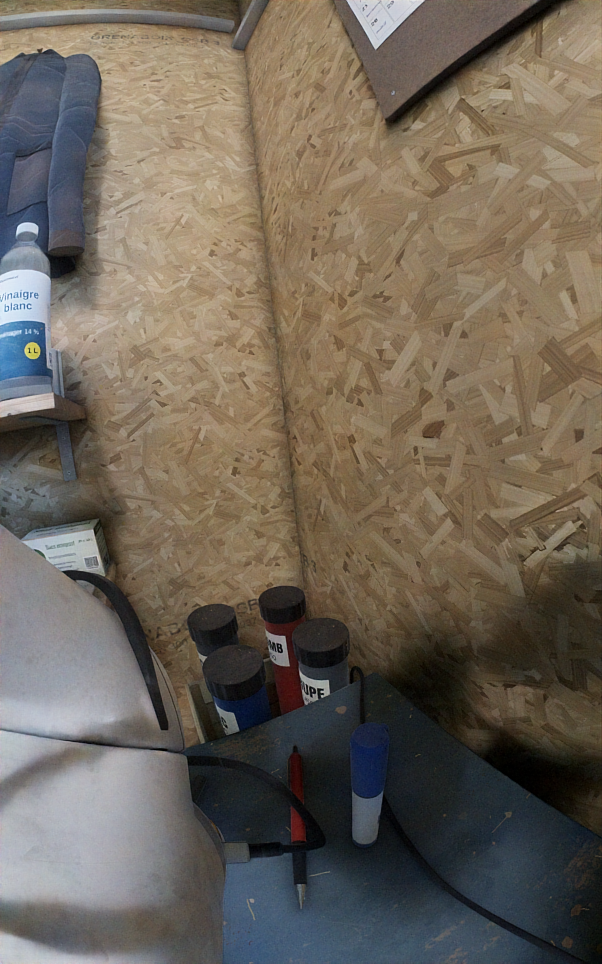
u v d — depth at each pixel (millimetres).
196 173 577
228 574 701
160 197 555
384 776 116
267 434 713
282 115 478
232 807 170
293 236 551
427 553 393
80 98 334
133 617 72
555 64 92
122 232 535
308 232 504
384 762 113
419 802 157
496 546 298
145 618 628
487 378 281
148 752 51
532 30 82
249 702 403
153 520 625
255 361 687
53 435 530
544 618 248
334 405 537
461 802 147
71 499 553
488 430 291
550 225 182
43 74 275
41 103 305
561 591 232
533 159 166
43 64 265
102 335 550
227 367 662
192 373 633
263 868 118
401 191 308
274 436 720
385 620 494
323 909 85
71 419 515
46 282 342
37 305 331
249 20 419
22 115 289
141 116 491
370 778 112
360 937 62
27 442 508
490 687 307
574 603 220
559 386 218
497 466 288
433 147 247
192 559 665
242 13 480
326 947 58
